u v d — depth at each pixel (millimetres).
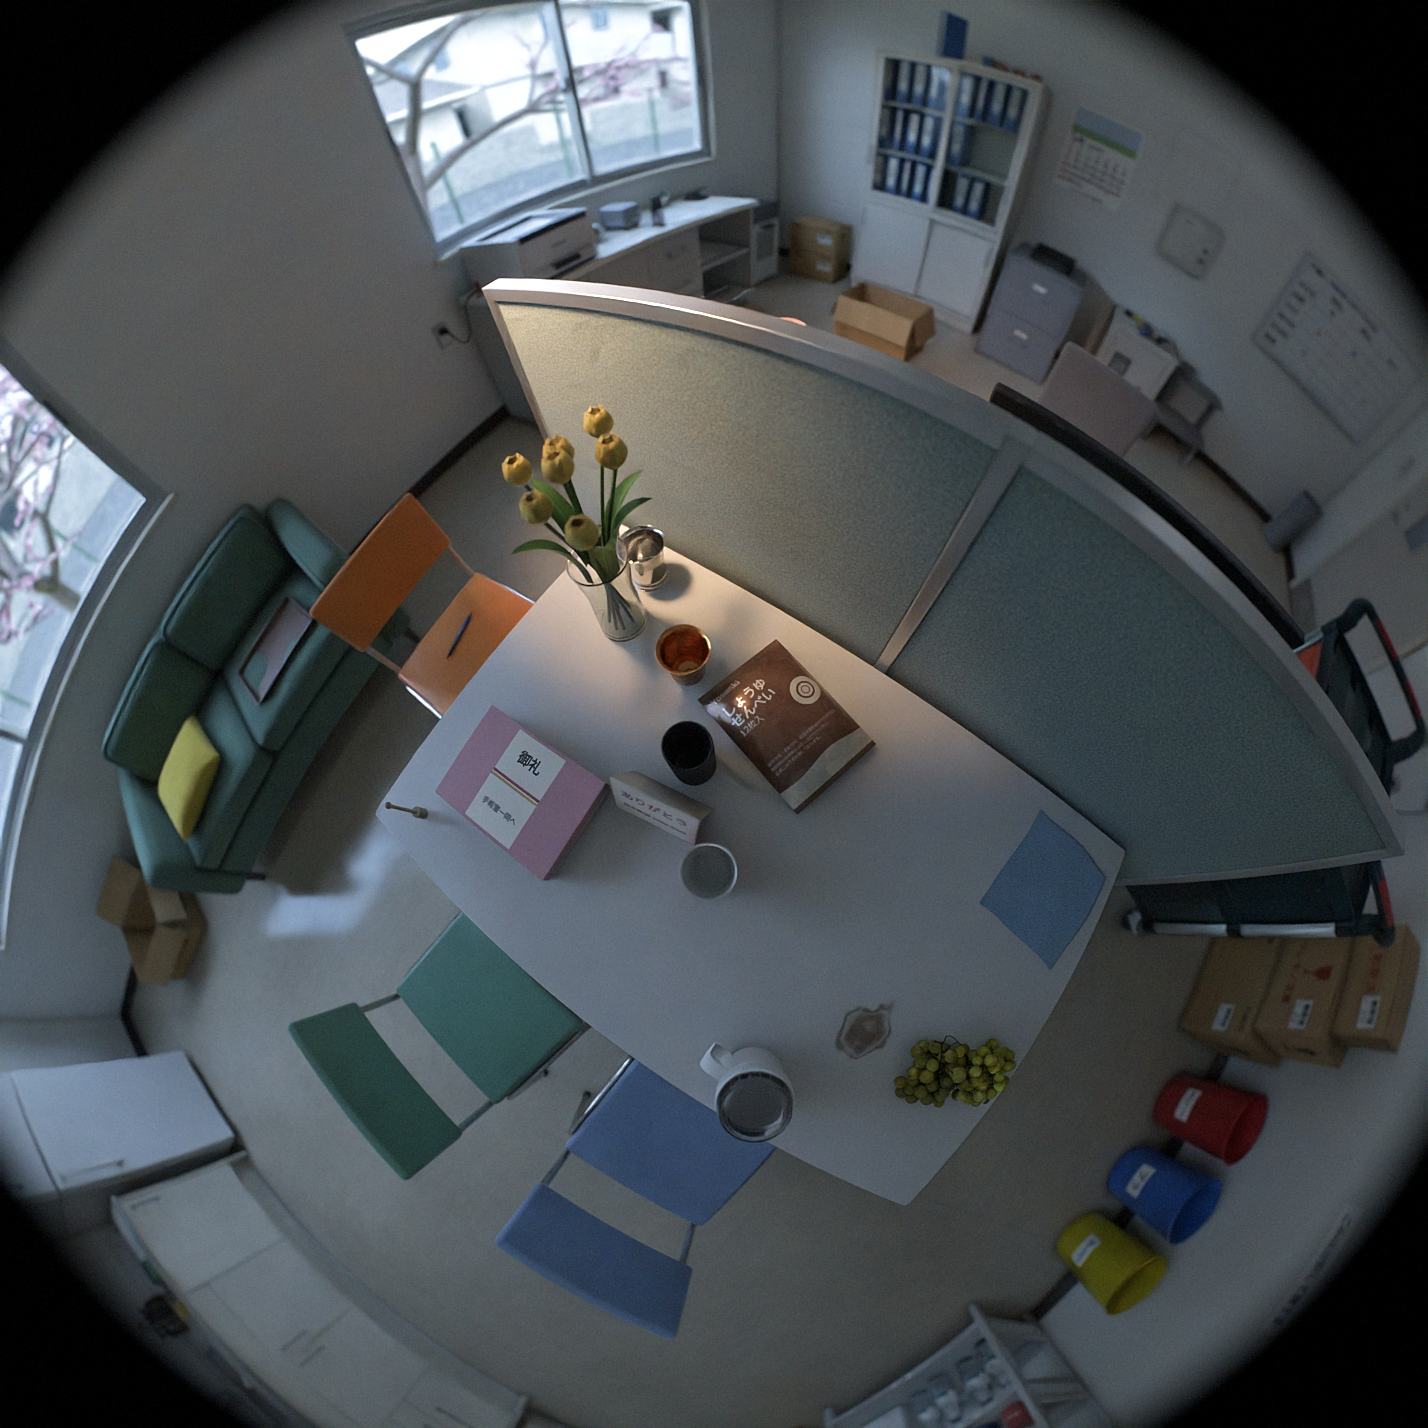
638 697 798
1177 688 371
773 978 655
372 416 1468
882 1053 604
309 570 1123
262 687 1191
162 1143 638
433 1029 882
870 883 686
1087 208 1083
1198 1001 1006
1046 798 699
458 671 1144
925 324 1849
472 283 1338
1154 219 851
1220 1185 482
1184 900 864
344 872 1431
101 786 986
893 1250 920
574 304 445
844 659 795
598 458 482
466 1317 820
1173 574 288
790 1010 638
